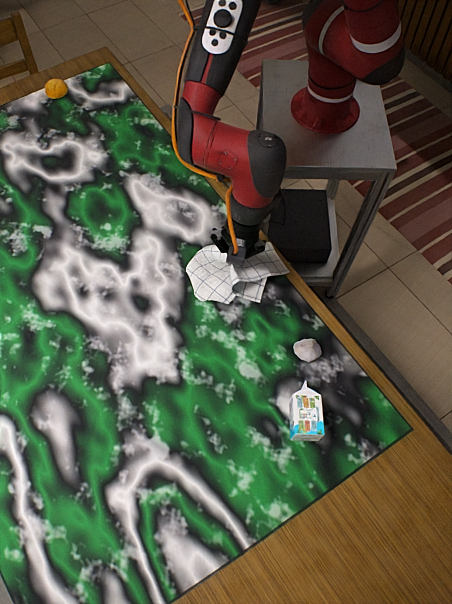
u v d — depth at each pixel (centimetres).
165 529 94.3
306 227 191.9
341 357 111.9
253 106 260.8
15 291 118.6
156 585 89.6
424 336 198.7
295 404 100.3
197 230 128.2
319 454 101.6
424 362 193.3
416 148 247.8
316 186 235.4
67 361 110.3
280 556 92.5
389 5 87.9
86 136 143.5
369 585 90.1
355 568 91.6
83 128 145.0
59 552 91.9
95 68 158.3
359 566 91.7
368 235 222.1
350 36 107.0
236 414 105.2
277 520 95.5
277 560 92.2
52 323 114.7
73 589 88.8
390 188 234.8
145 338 113.3
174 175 137.0
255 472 99.6
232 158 83.9
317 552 92.9
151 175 136.9
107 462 100.1
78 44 284.8
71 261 122.9
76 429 103.1
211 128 83.6
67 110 148.6
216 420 104.5
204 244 126.2
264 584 90.1
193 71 82.3
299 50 283.6
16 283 119.6
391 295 207.6
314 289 207.6
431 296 207.6
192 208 131.7
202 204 132.4
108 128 145.2
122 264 122.8
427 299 206.8
